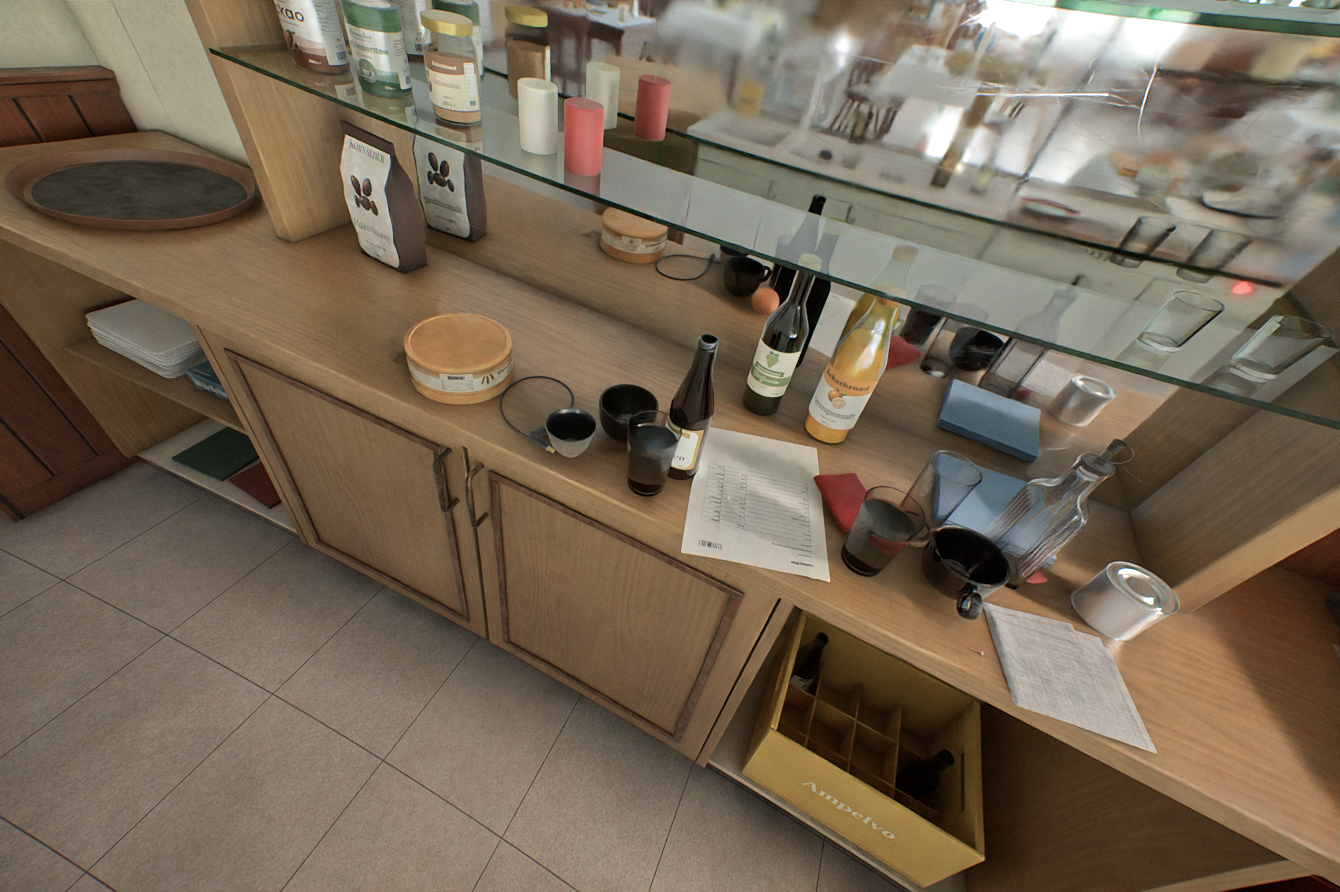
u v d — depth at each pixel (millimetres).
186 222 1203
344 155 1129
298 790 1298
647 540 907
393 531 1305
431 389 936
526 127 907
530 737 1420
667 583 955
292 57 1016
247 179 1379
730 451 967
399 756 1360
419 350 927
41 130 1422
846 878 1324
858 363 902
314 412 1125
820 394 975
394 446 1076
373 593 1632
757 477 930
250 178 1370
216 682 1431
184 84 1397
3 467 1599
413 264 1224
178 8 1276
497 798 1326
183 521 1726
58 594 1544
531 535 1057
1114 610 786
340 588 1631
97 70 1451
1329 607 910
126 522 1704
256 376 1133
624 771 1397
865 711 1461
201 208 1273
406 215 1161
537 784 1354
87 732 1342
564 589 1124
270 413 1204
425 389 941
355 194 1150
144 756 1319
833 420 976
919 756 1322
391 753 1363
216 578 1613
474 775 1351
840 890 1308
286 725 1381
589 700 1500
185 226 1208
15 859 1198
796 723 1412
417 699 1449
